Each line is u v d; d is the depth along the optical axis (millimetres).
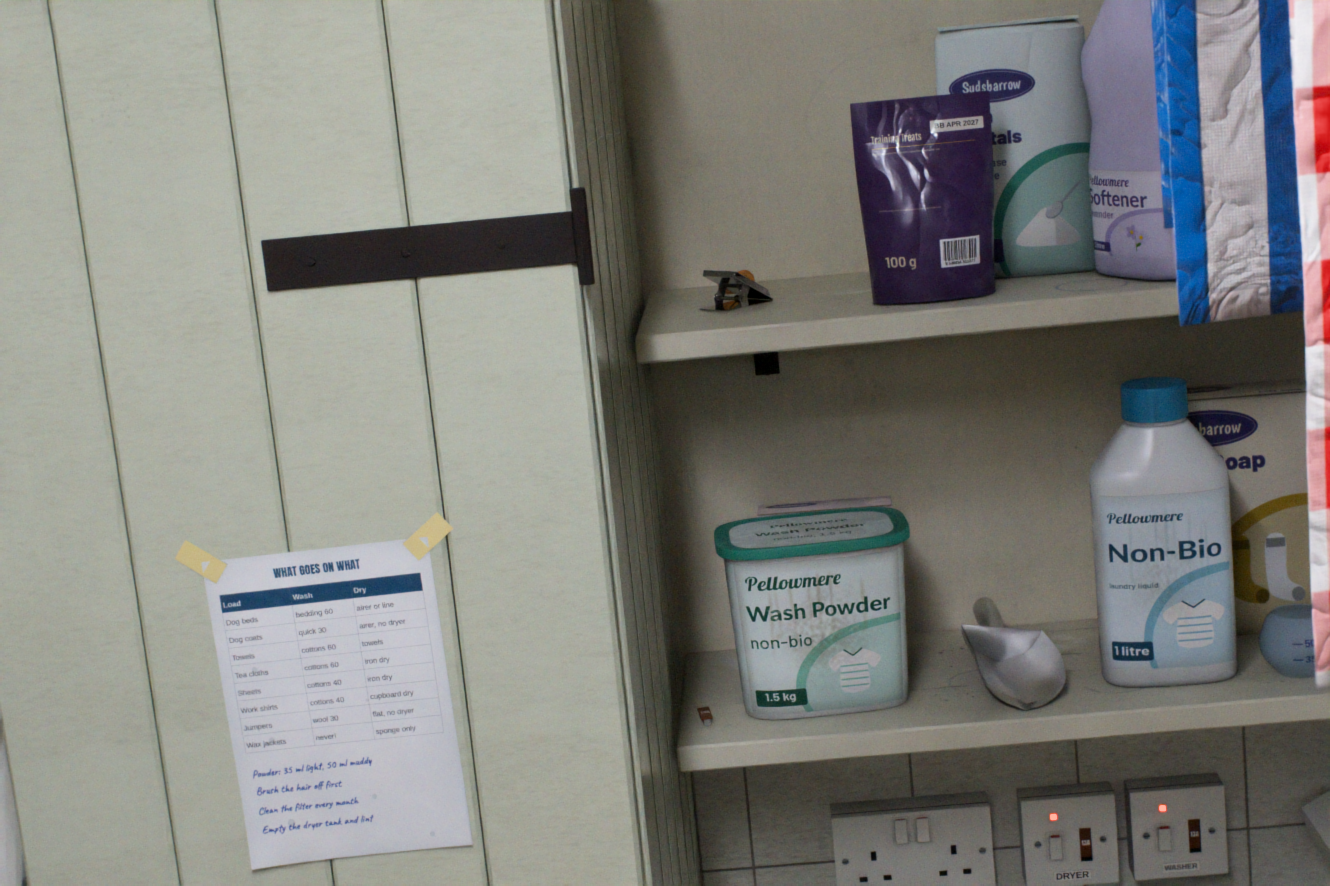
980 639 1930
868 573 1818
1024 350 1994
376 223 1381
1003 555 2033
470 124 1367
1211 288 864
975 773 2068
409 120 1368
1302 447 1910
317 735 1449
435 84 1363
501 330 1393
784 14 1941
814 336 1733
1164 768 2062
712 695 1928
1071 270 1842
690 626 2055
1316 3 633
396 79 1363
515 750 1448
